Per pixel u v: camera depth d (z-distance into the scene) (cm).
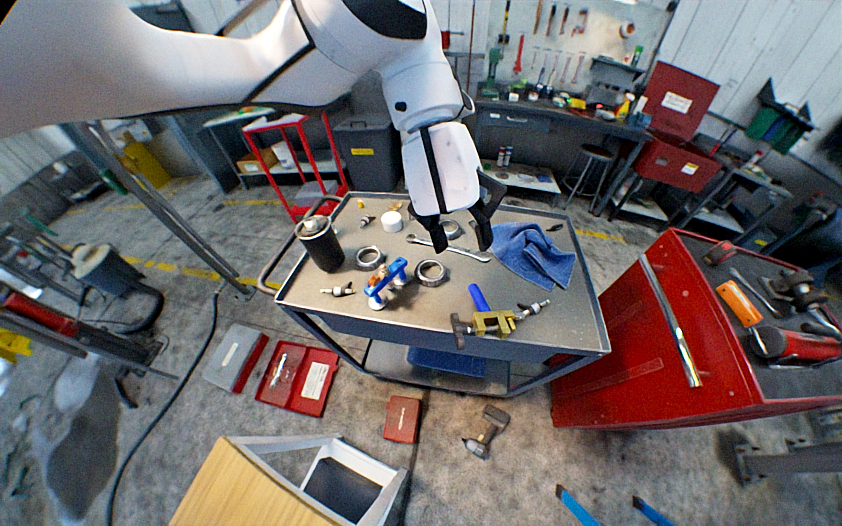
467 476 89.0
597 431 97.0
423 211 29.4
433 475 89.4
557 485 83.4
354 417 104.1
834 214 94.0
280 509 29.4
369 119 180.4
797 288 29.2
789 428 76.5
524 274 50.5
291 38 12.8
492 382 100.2
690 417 34.9
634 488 78.8
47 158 243.7
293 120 118.1
